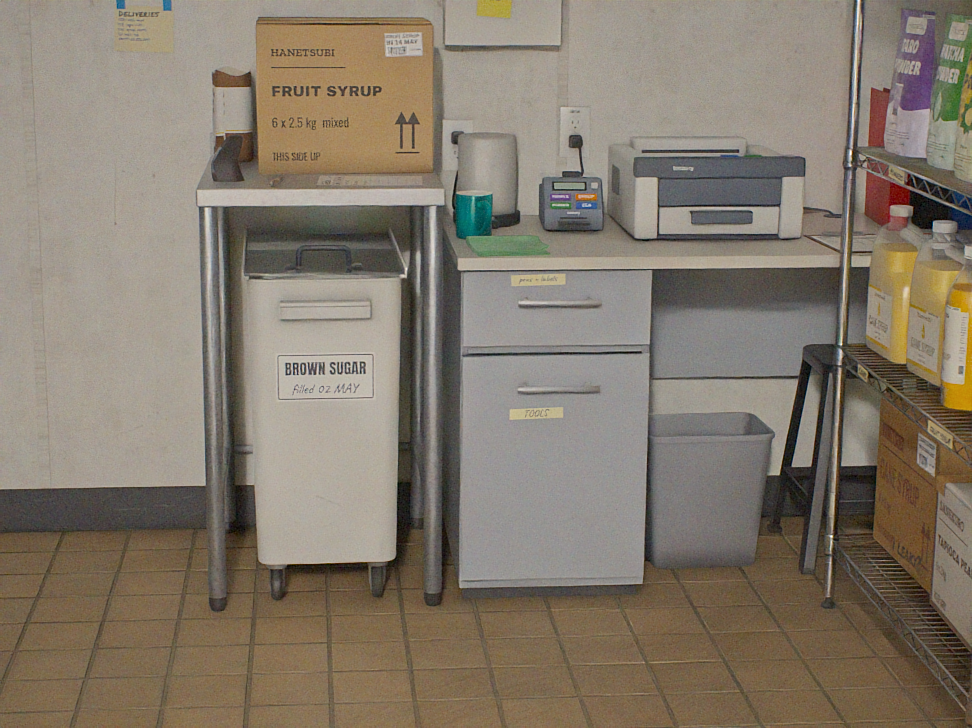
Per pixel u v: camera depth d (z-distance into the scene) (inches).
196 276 170.66
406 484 176.49
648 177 155.29
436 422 151.89
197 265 170.45
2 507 173.52
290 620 152.07
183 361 172.29
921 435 141.31
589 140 170.93
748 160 155.69
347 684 139.17
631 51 169.67
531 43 165.78
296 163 154.84
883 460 150.38
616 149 166.09
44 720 132.40
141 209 168.89
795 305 174.17
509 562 155.40
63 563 165.40
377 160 155.50
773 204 156.76
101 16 164.85
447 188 170.93
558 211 161.12
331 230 170.83
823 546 155.03
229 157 149.41
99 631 149.59
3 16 164.12
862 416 179.31
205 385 149.71
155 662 143.09
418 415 172.92
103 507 174.38
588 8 168.47
